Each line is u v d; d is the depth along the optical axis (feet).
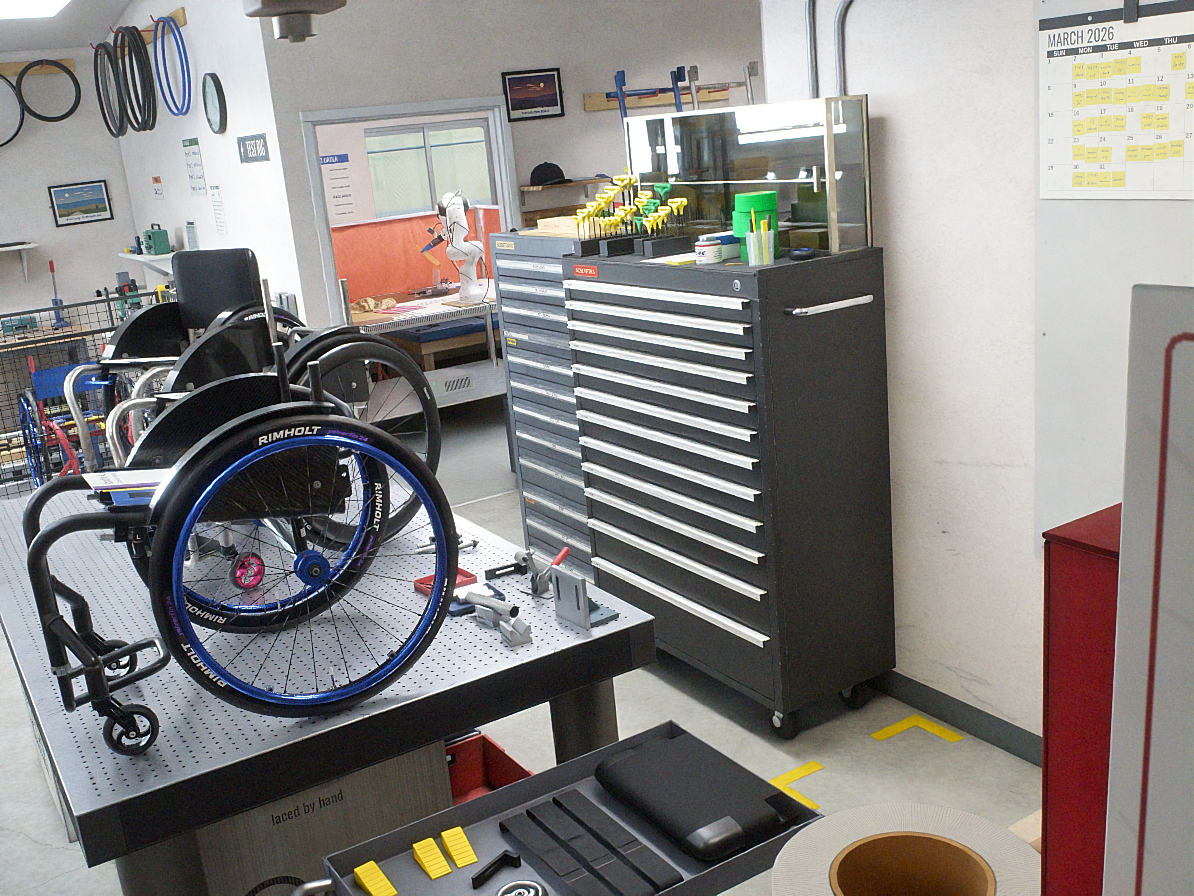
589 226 13.293
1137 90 8.893
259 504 7.449
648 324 12.262
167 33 22.020
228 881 8.303
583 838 7.482
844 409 11.435
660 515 12.828
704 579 12.409
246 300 13.077
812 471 11.358
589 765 8.342
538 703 8.294
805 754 11.920
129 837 6.940
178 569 7.019
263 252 19.909
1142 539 1.116
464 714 8.001
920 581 12.126
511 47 19.735
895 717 12.458
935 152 10.748
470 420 27.355
